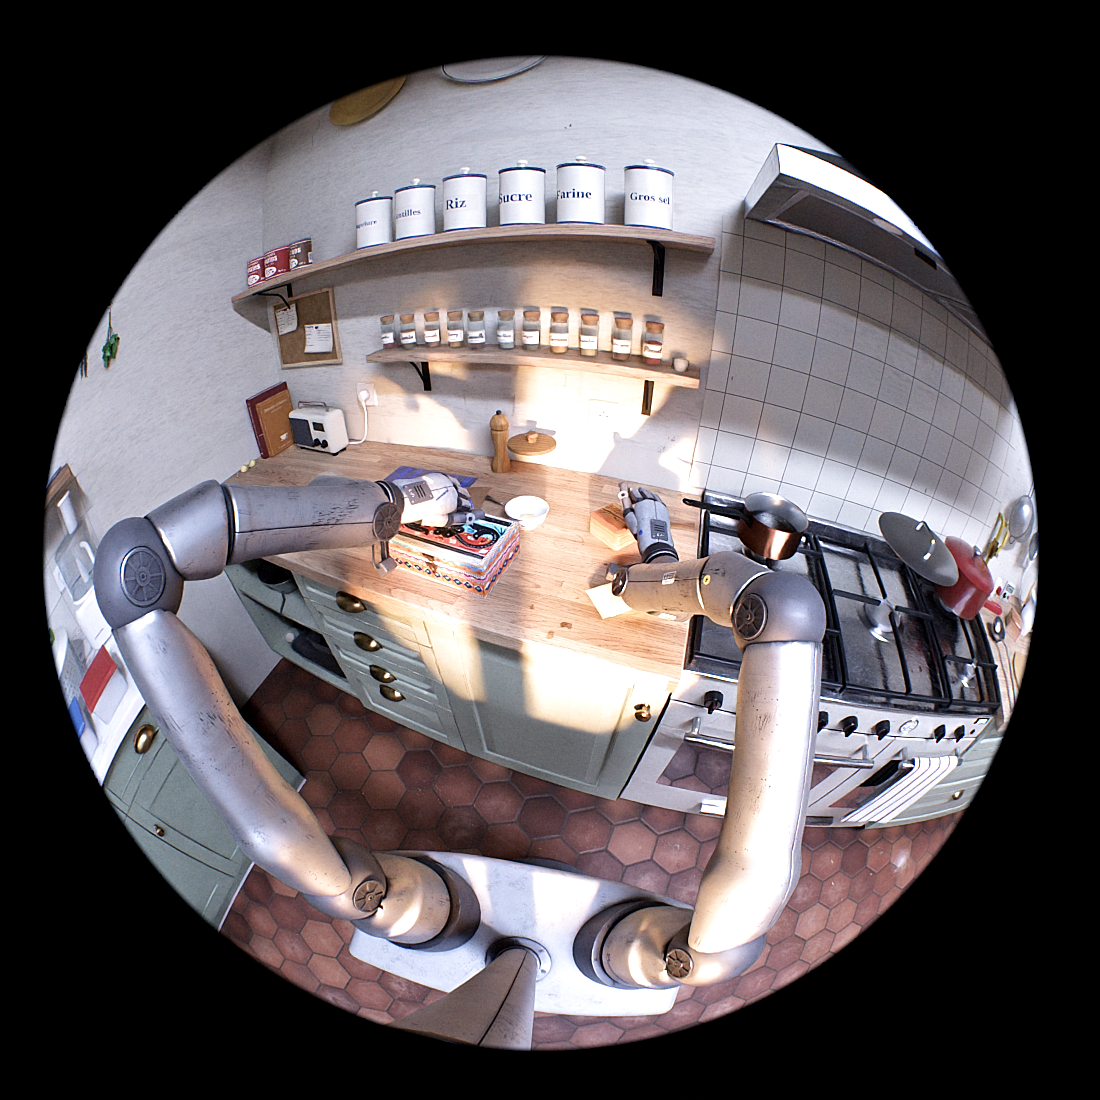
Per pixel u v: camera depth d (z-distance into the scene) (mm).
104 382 575
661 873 1038
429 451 1294
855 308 623
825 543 970
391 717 1373
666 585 503
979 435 581
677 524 982
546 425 1133
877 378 695
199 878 577
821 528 970
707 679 696
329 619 1071
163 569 205
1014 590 689
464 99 539
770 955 664
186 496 243
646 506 742
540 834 1175
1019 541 574
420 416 1255
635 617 753
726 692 701
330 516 374
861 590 824
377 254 760
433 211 735
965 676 559
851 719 616
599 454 1131
